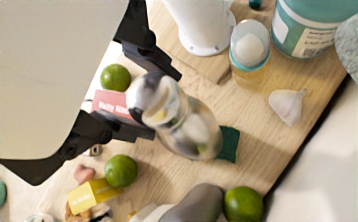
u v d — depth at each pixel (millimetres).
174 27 462
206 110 204
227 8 384
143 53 129
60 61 76
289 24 288
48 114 80
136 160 472
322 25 244
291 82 378
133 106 134
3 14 57
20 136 74
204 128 194
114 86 441
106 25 88
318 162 271
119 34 103
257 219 318
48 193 560
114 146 496
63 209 501
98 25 85
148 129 151
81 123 104
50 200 554
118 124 126
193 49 430
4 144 71
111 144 500
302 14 243
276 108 340
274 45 391
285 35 322
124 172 407
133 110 135
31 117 75
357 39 60
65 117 88
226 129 386
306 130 360
